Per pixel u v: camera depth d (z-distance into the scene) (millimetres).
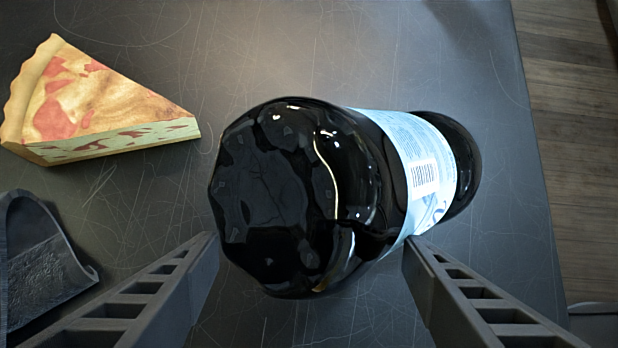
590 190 1333
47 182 205
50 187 205
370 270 211
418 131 134
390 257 215
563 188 1322
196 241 114
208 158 222
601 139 1422
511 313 81
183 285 92
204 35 253
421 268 104
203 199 213
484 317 81
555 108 1447
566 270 1212
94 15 248
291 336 194
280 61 253
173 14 256
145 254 199
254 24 262
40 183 205
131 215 205
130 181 211
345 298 204
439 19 286
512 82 273
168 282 88
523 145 254
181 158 220
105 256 196
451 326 84
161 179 214
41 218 194
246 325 193
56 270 178
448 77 267
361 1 282
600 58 1577
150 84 235
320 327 197
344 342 196
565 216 1283
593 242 1261
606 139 1425
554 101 1458
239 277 201
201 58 246
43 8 245
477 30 287
